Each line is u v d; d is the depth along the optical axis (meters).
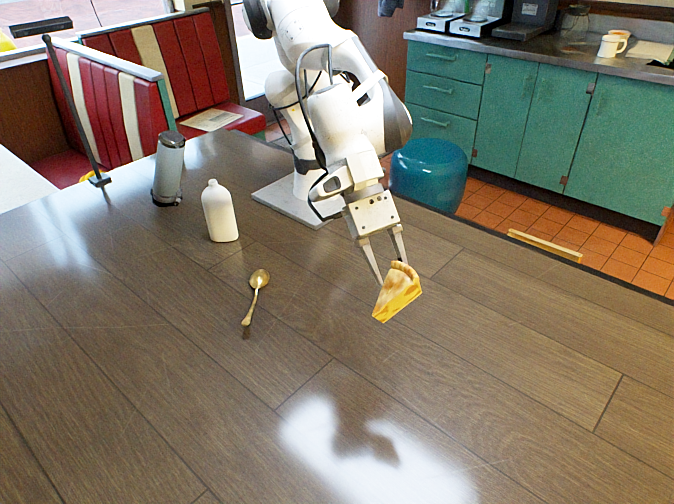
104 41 2.706
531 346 1.043
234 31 3.413
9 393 0.990
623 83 2.370
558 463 0.832
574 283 1.202
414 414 0.919
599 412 0.909
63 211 1.564
